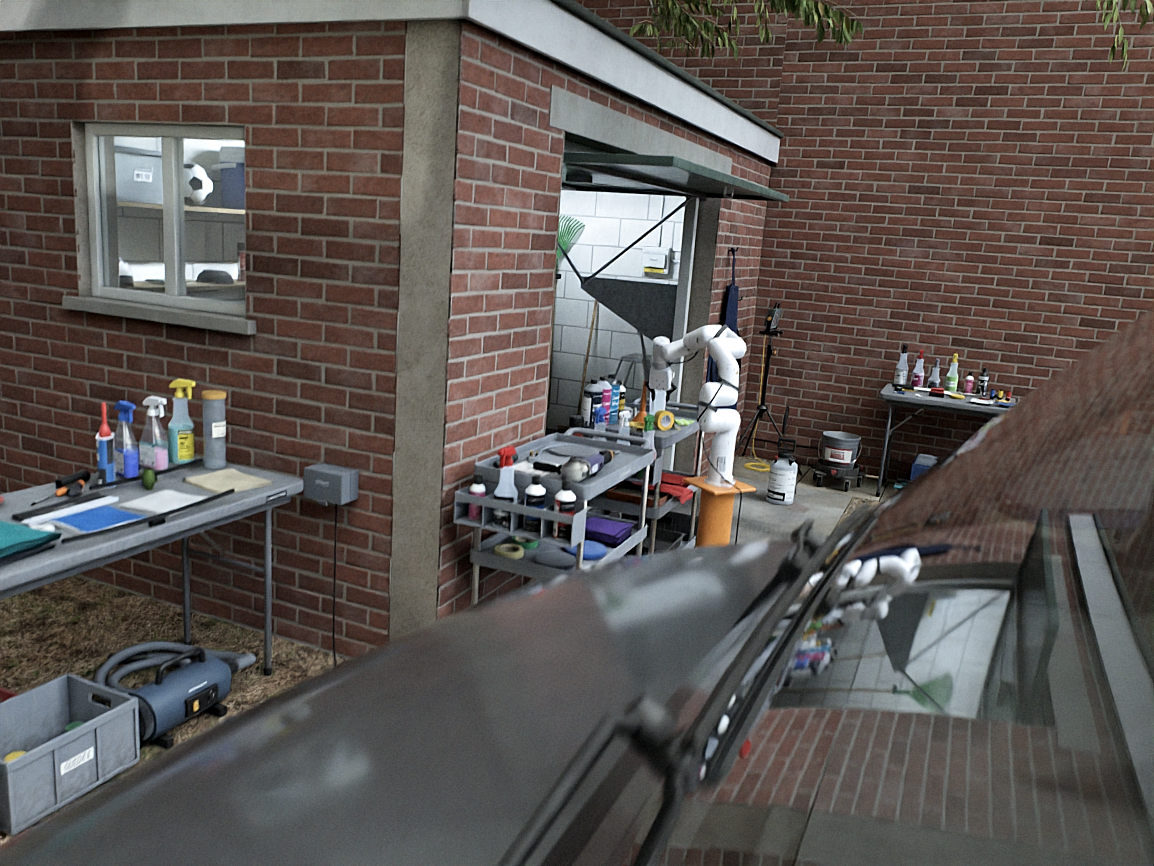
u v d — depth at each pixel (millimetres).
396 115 3014
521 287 3492
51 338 3885
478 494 3124
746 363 7152
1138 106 5892
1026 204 6248
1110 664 948
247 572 3647
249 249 3362
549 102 3466
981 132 6283
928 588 1283
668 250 7053
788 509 5934
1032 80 6109
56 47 3590
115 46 3465
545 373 3802
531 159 3408
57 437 3978
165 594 3865
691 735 534
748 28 6795
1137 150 5934
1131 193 5990
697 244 5911
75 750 2526
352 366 3260
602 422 3897
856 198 6688
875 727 896
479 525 3108
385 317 3166
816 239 6852
